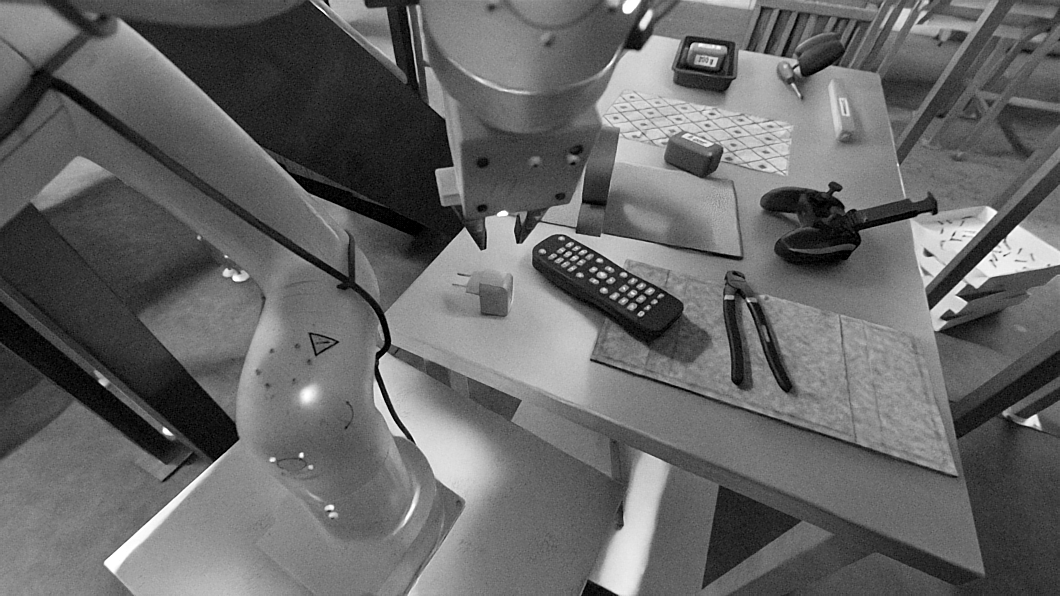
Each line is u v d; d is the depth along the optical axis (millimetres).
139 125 235
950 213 1799
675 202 692
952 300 1638
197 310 1695
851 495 397
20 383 1461
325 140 651
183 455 1308
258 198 287
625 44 160
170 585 424
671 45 1210
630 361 485
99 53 208
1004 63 2851
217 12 114
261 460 261
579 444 1161
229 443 627
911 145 1575
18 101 163
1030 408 1443
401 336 513
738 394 461
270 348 271
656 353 494
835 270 603
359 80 673
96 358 439
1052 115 3144
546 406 476
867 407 454
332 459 275
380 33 3924
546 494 491
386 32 3947
